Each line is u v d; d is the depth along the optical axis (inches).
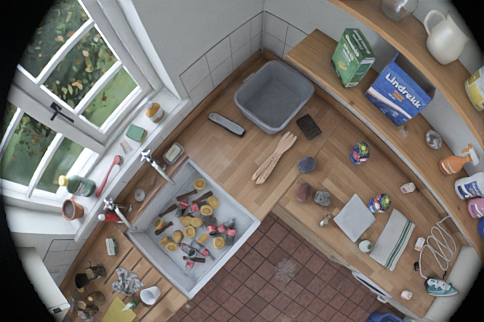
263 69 45.77
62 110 24.19
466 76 16.95
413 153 29.15
